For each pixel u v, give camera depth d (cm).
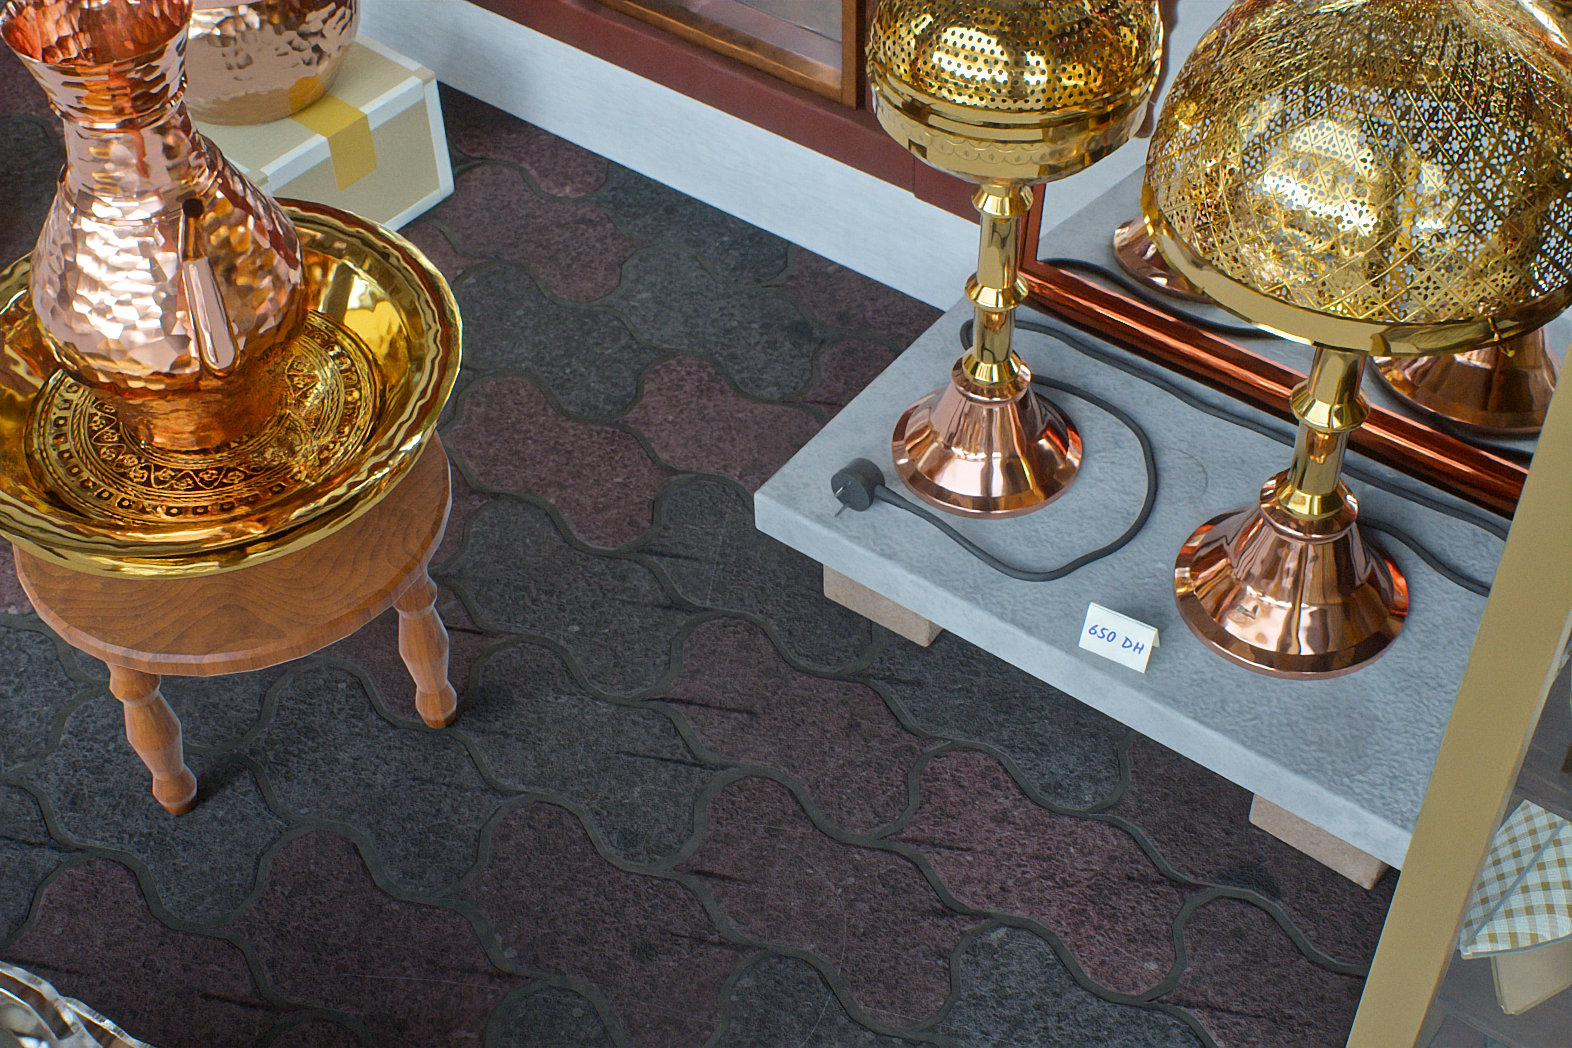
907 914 150.9
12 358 143.3
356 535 146.1
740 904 151.9
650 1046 144.1
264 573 143.8
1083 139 134.1
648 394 189.4
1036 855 154.2
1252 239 119.8
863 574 160.2
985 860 154.0
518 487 181.5
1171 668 149.8
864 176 192.2
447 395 137.2
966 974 147.4
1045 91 142.7
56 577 143.9
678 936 150.1
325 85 194.9
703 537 177.1
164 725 151.1
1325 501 145.2
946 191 185.1
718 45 194.5
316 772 160.8
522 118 218.7
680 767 160.4
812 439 166.8
